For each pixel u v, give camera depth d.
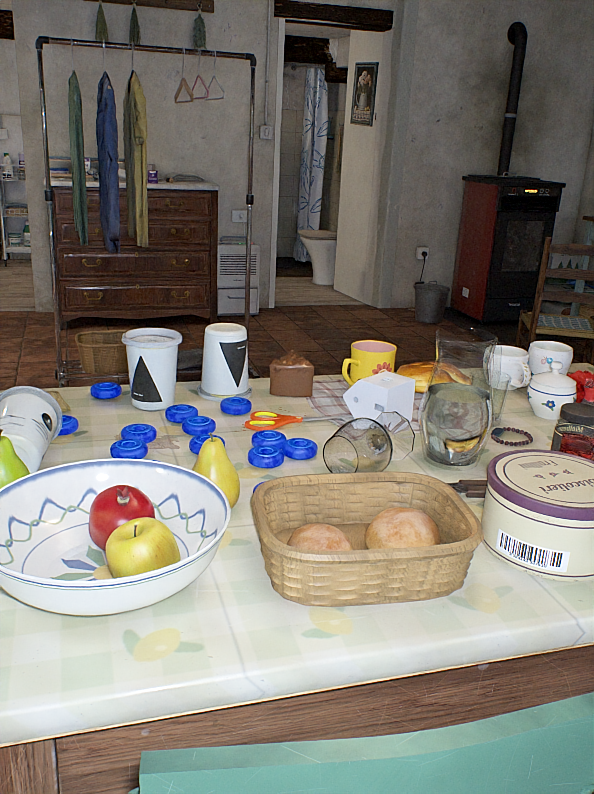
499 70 5.281
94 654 0.712
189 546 0.853
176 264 4.692
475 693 0.858
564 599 0.835
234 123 4.974
